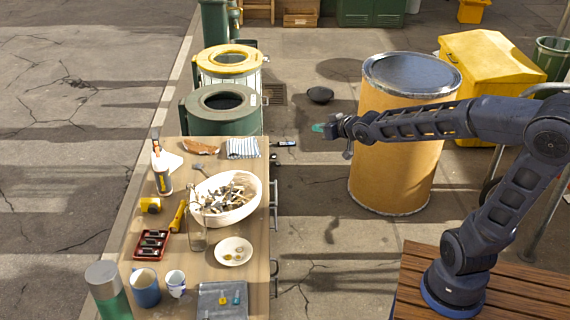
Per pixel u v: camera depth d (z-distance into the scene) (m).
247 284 1.411
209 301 1.355
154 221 1.629
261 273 1.446
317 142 3.641
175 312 1.326
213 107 2.595
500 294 1.461
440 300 1.394
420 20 5.962
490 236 1.159
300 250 2.718
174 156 1.899
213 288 1.393
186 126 2.455
